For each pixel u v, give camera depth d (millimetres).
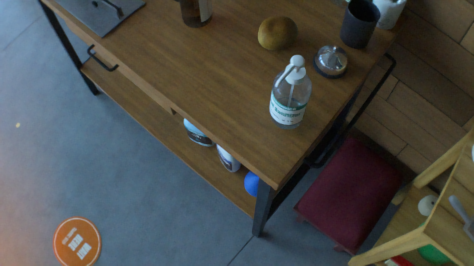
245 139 737
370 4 781
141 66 817
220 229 1543
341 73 785
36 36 2042
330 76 788
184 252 1499
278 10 889
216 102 774
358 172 1339
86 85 1772
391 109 1233
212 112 764
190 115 761
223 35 853
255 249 1505
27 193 1599
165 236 1528
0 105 1823
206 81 797
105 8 881
